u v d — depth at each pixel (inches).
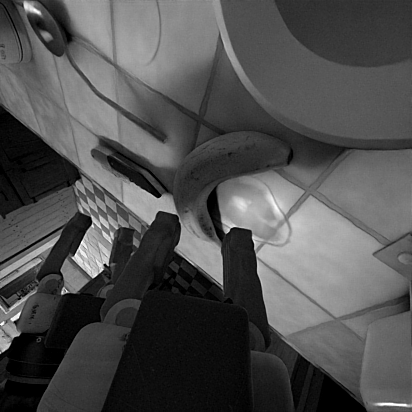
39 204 106.55
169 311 2.35
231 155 5.71
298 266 7.98
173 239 5.28
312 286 8.12
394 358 4.89
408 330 5.04
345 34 3.78
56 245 7.90
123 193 12.82
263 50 2.43
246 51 2.41
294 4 3.65
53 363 6.09
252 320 4.02
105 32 7.23
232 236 5.44
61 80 10.18
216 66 5.76
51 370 6.10
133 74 7.51
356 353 8.75
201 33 5.53
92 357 2.58
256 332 3.78
